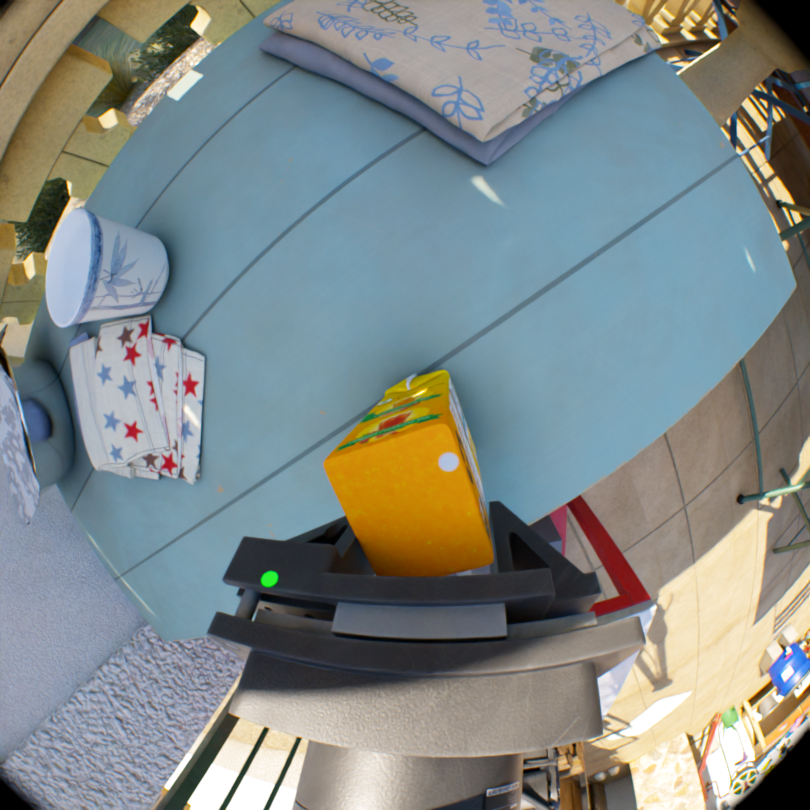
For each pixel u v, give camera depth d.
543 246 0.162
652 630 0.714
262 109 0.175
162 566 0.285
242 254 0.198
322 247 0.187
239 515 0.239
